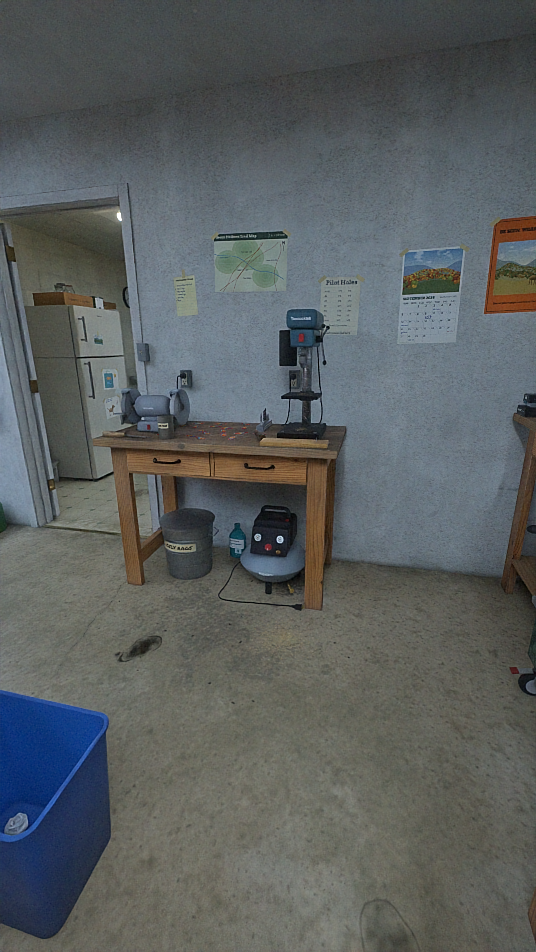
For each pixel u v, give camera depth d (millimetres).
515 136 1784
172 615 2063
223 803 1207
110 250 4917
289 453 1809
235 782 1266
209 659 1768
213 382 2439
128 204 2244
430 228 1956
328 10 1552
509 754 1346
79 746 1095
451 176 1878
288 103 1944
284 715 1495
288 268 2157
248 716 1493
